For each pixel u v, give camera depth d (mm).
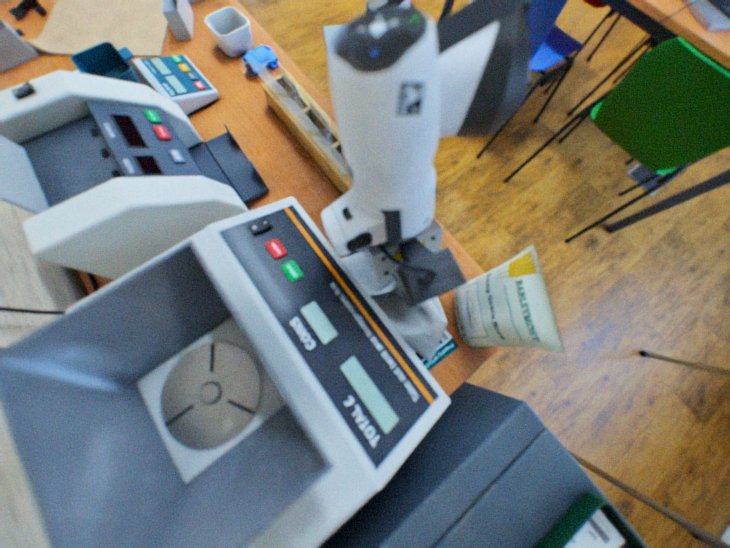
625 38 1927
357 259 477
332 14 1870
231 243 332
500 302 355
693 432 1162
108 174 378
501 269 360
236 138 586
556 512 356
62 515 181
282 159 575
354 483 259
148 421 261
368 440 276
